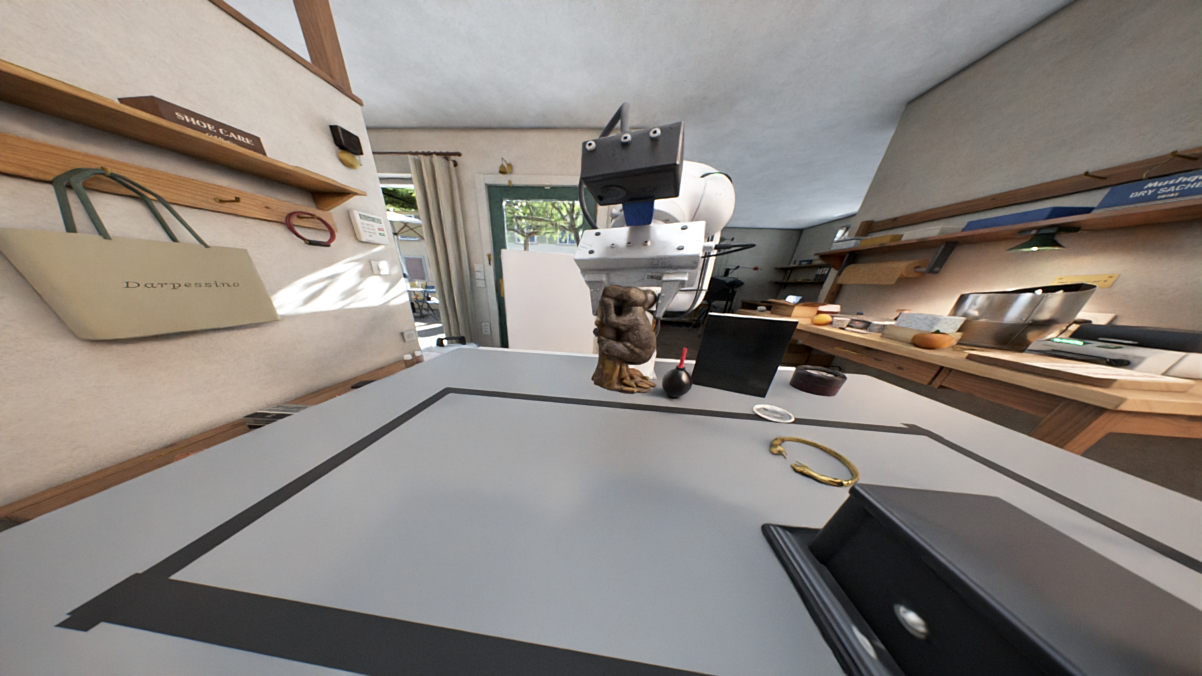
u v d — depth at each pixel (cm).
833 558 17.4
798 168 235.1
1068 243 90.5
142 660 13.4
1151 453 73.3
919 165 139.4
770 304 440.6
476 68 137.1
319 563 18.2
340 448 30.0
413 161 192.1
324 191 94.9
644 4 102.2
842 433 37.6
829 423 40.2
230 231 77.7
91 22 55.0
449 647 14.3
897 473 29.7
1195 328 69.5
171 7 64.1
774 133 183.6
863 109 155.8
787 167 234.1
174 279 62.4
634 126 182.2
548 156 196.3
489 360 63.7
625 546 20.2
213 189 72.4
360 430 33.5
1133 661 8.7
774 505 24.6
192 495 23.1
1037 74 101.6
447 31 116.9
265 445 30.0
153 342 66.5
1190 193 63.0
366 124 193.5
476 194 211.8
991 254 108.9
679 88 145.1
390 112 177.8
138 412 65.5
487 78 143.7
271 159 71.1
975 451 34.5
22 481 53.0
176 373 70.6
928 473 29.9
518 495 24.5
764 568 19.0
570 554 19.5
